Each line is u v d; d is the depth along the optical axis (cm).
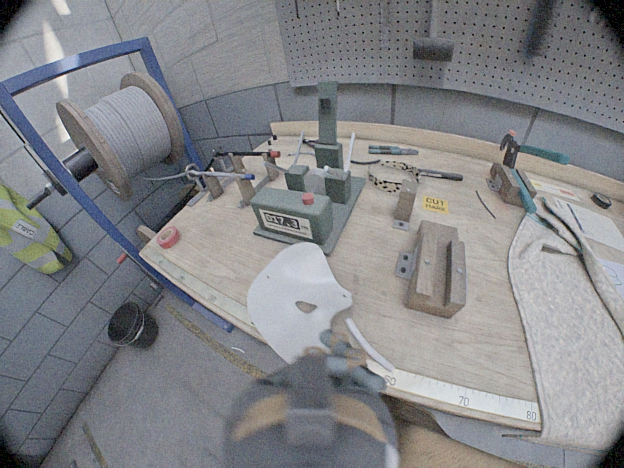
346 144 65.7
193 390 91.1
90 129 42.1
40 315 62.3
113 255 103.0
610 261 20.4
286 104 71.2
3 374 40.9
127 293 115.4
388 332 24.6
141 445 66.9
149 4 49.2
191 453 66.9
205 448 69.2
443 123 51.8
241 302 31.0
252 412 6.1
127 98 54.2
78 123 39.6
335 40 45.9
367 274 31.3
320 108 37.3
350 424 5.4
